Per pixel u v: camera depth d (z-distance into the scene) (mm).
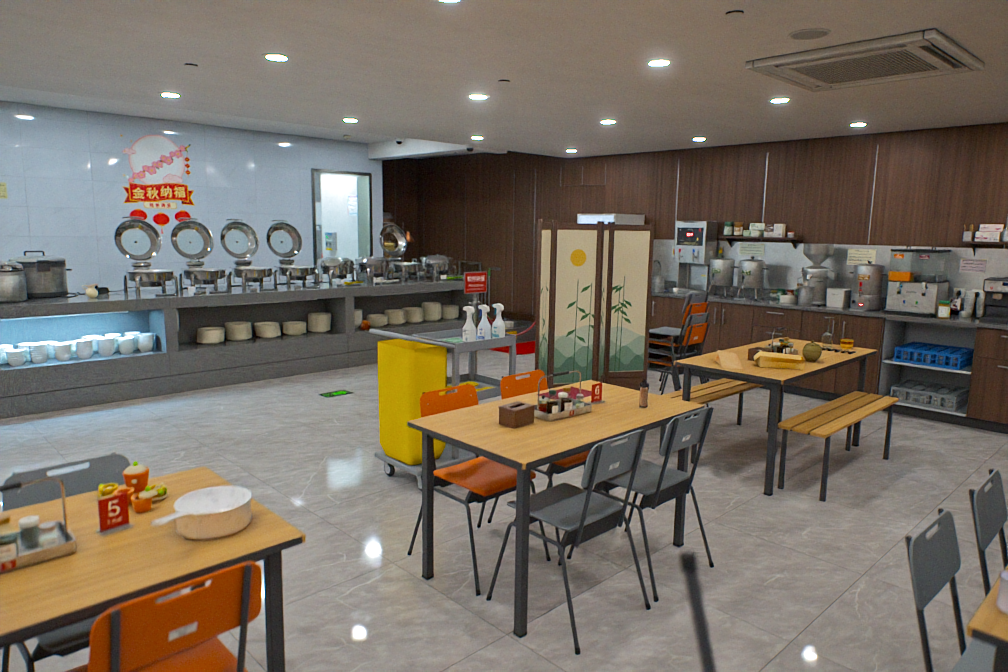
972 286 6174
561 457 2784
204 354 6625
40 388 5728
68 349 5957
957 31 3286
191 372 6560
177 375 6474
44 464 4575
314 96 5201
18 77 4755
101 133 7432
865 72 3993
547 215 9780
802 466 4779
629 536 2958
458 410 3258
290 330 7474
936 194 6315
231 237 8528
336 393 6597
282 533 1939
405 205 11739
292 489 4205
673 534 3675
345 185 10294
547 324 5274
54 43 3808
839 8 2966
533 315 10150
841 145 6861
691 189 8099
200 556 1800
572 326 5398
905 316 6016
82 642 2034
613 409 3325
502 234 10483
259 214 8739
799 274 7269
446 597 3014
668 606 2975
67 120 7206
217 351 6708
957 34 3335
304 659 2574
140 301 6175
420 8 3048
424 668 2532
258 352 6999
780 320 6838
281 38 3590
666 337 6318
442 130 6912
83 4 3105
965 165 6136
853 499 4208
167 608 1529
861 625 2865
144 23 3377
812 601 3040
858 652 2681
